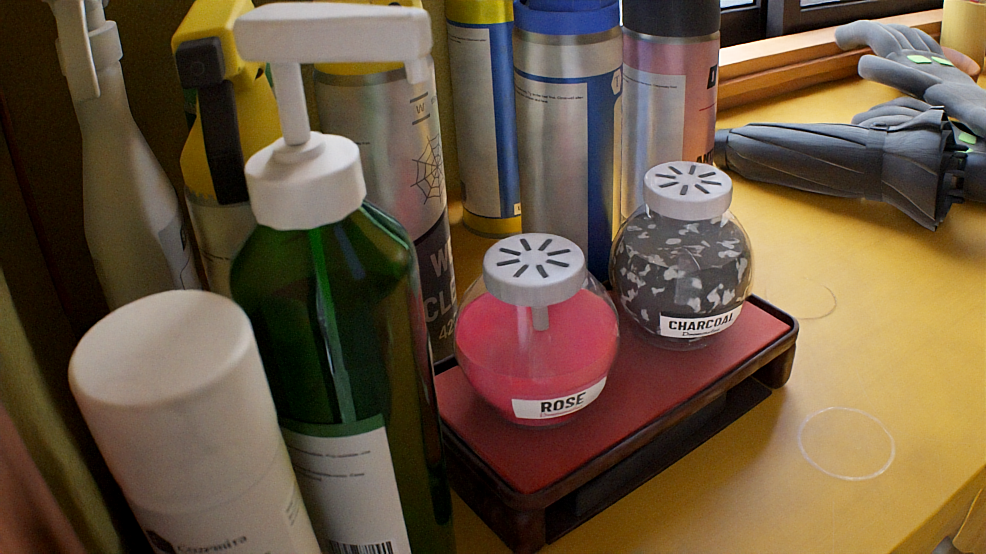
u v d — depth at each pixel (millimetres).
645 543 340
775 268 514
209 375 184
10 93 431
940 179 500
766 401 409
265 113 310
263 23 204
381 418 259
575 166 416
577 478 323
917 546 341
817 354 437
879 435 378
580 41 380
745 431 392
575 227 436
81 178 482
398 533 290
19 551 153
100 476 414
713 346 389
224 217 312
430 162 381
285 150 230
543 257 327
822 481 358
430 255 403
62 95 451
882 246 528
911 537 324
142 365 188
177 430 181
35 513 184
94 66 333
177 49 249
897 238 535
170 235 377
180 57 248
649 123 458
